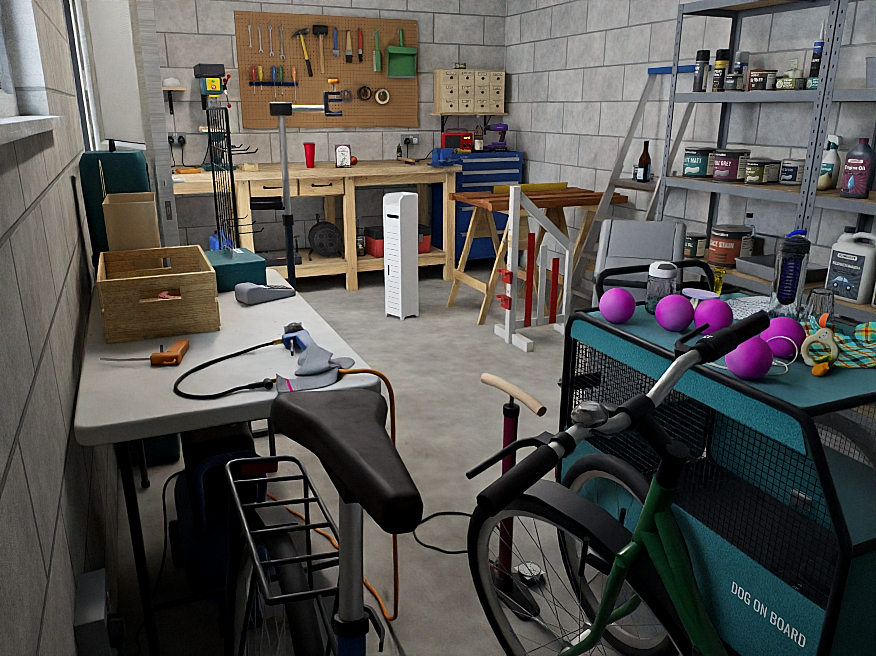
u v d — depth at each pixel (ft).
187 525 5.817
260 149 17.124
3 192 3.327
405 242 14.155
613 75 14.948
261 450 9.047
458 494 8.025
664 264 5.853
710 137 12.693
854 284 9.278
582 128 16.186
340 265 16.682
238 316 6.411
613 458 5.433
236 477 5.604
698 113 12.885
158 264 6.957
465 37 18.399
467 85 18.181
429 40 18.036
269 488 8.143
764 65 11.445
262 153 17.170
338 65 17.218
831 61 8.982
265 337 5.825
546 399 10.652
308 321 6.264
